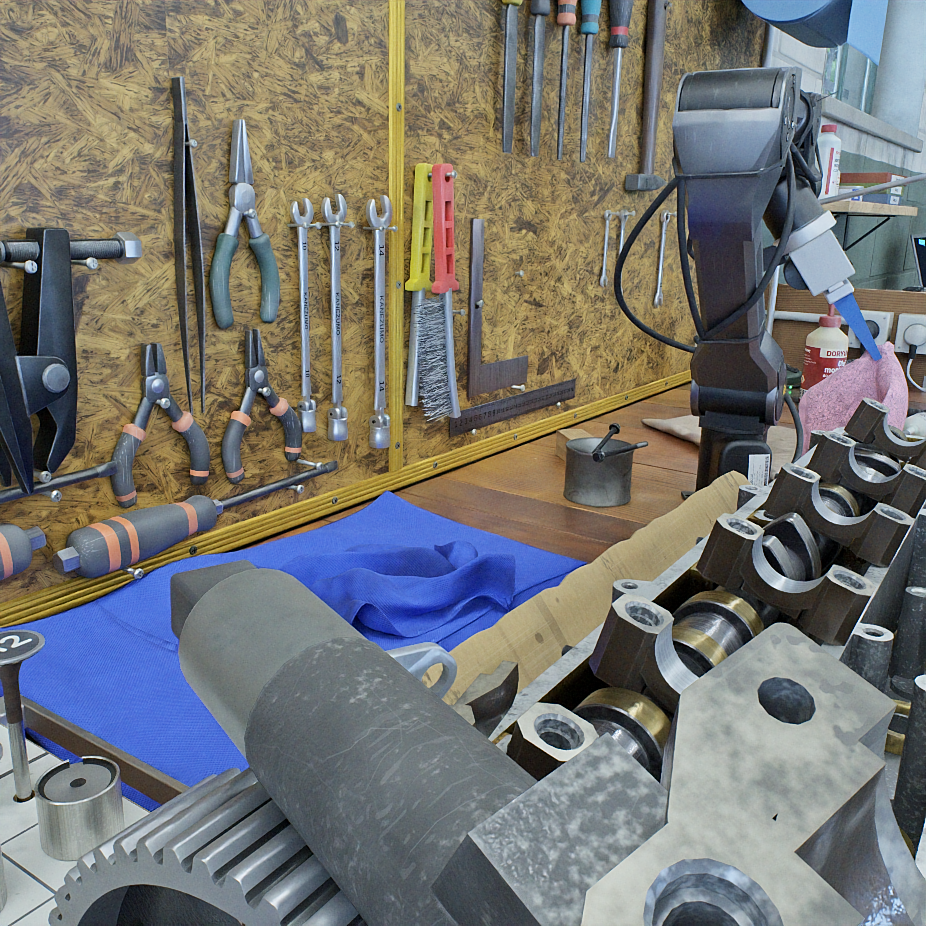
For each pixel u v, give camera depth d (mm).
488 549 780
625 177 1268
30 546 586
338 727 131
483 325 1034
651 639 274
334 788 125
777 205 933
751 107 664
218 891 140
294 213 750
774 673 104
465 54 920
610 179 1231
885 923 100
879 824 107
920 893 107
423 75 872
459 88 922
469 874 94
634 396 1419
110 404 649
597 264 1243
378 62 817
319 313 810
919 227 3453
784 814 90
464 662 443
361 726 129
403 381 928
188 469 718
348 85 791
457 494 939
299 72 742
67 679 539
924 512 509
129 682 543
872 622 406
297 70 740
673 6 1301
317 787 127
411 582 643
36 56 563
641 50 1241
